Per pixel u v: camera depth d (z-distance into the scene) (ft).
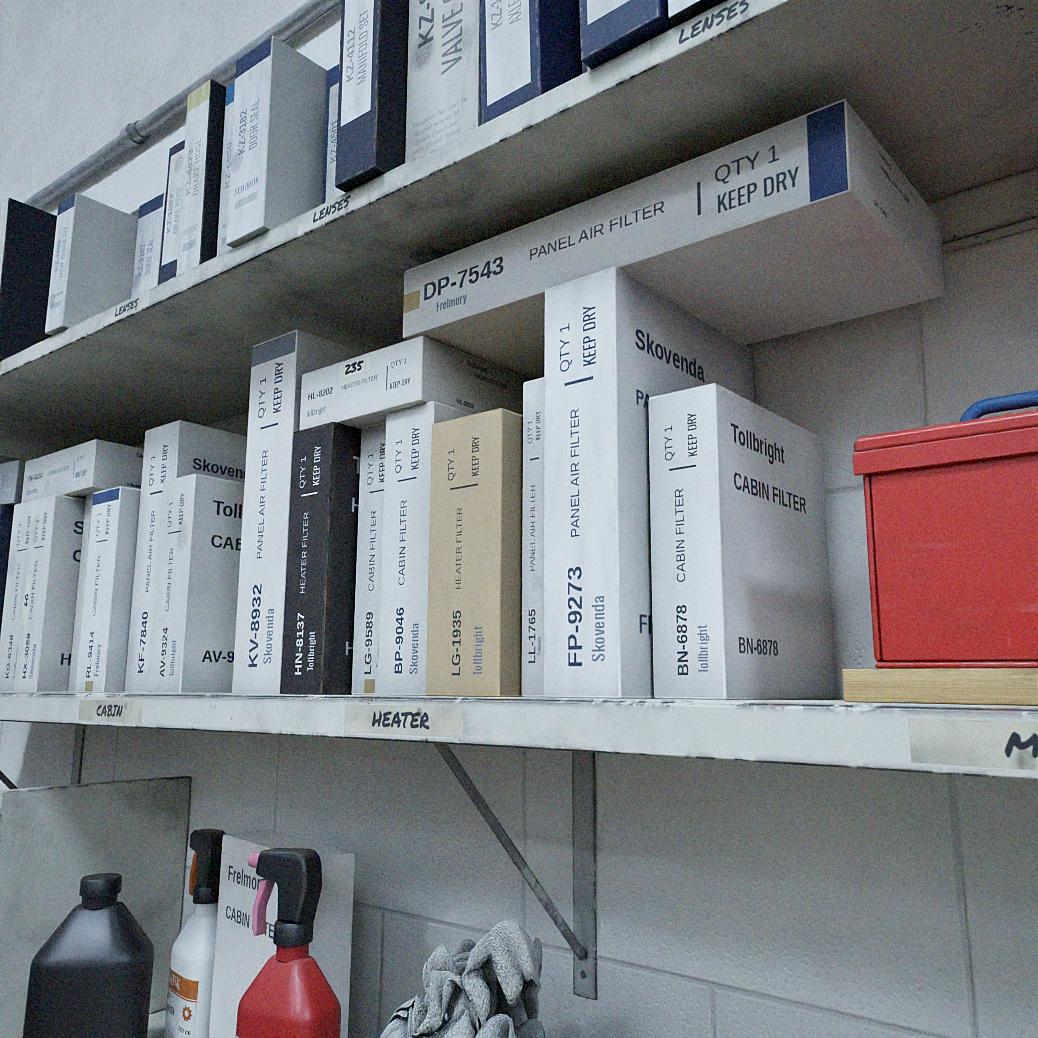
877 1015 2.346
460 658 2.307
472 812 3.258
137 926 3.652
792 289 2.352
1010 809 2.222
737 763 2.664
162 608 3.317
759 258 2.185
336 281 2.973
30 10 6.781
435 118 2.472
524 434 2.372
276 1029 2.706
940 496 1.762
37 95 6.501
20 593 3.998
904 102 2.067
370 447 2.844
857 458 1.851
